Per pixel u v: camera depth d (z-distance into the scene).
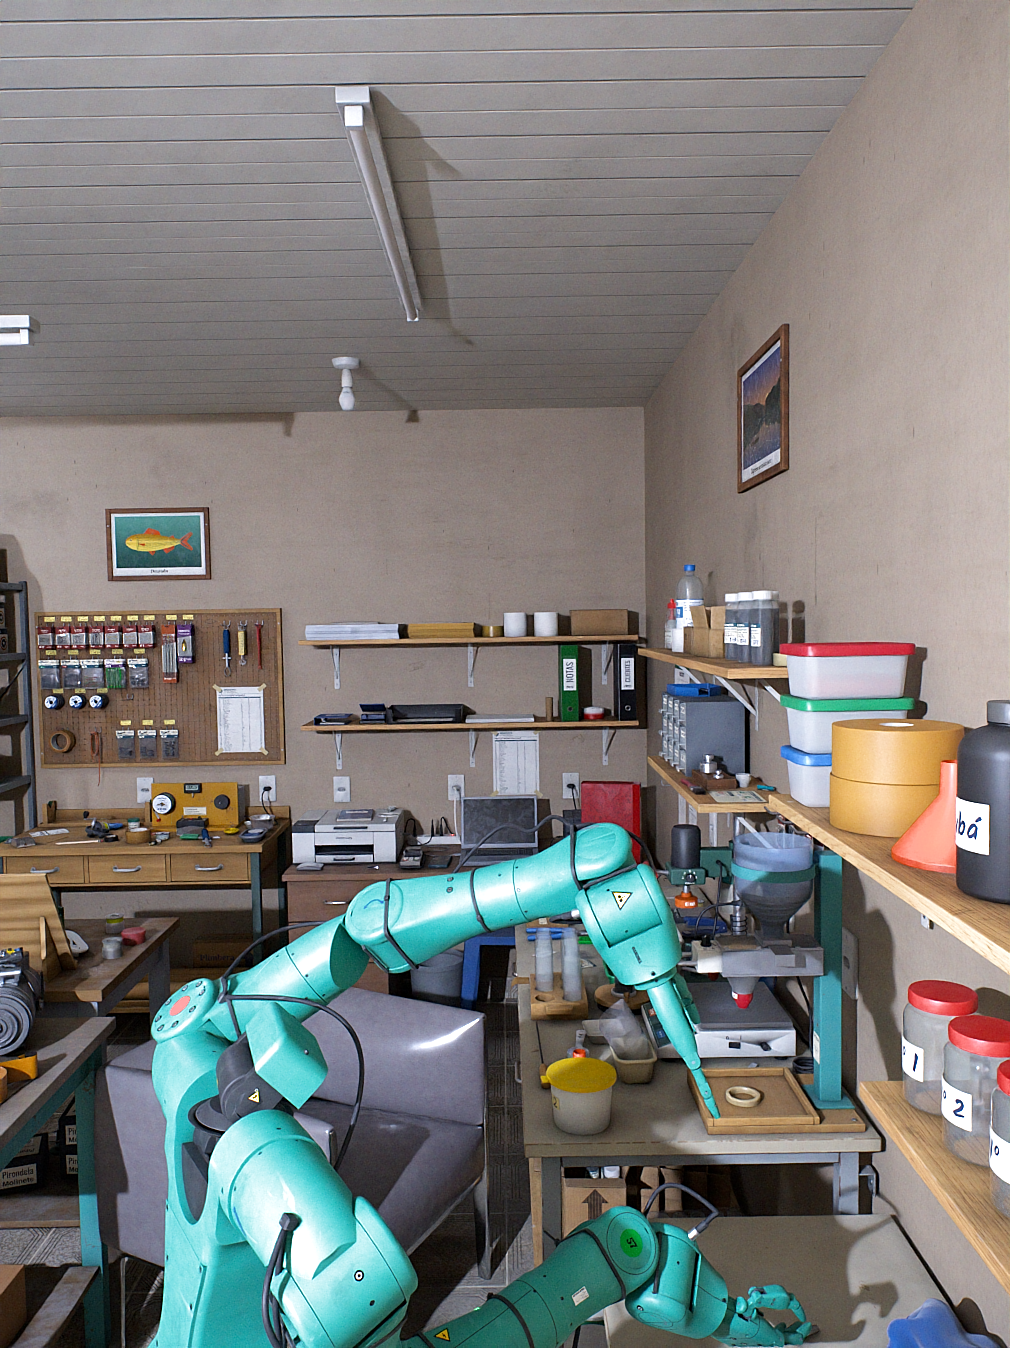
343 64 1.718
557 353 3.629
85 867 4.161
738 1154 1.787
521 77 1.769
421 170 2.130
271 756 4.647
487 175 2.159
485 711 4.660
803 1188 2.280
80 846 4.157
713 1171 2.651
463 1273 2.750
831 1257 1.607
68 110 1.858
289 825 4.689
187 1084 1.120
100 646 4.570
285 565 4.618
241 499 4.600
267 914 4.713
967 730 1.438
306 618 4.633
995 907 1.013
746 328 2.675
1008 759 1.006
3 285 2.809
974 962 1.428
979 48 1.370
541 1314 1.114
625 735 4.669
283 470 4.593
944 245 1.487
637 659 4.648
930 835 1.180
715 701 2.678
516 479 4.599
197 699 4.631
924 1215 1.614
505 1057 4.098
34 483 4.593
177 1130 1.110
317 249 2.574
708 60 1.724
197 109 1.861
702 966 1.828
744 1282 1.550
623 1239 1.190
